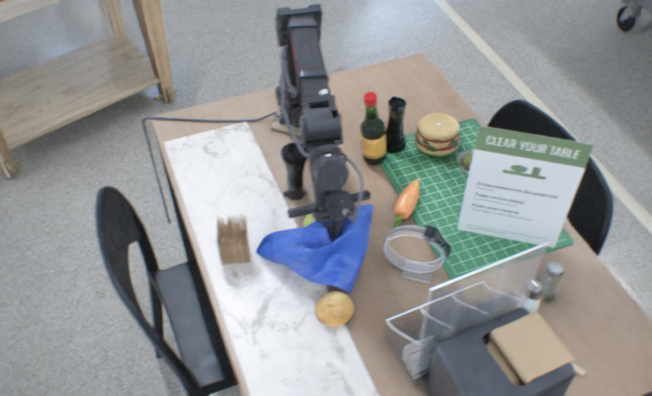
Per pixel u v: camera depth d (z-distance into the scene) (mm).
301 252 1314
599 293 1377
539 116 1685
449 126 1615
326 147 1225
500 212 1420
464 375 1084
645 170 2680
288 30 1300
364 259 1435
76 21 3397
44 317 2202
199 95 2994
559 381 1081
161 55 2760
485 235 1478
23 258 2368
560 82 3068
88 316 2205
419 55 1942
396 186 1579
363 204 1544
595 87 3044
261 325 1321
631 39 3305
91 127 2845
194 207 1533
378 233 1485
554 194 1347
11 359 2097
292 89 1303
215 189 1572
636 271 2338
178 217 1976
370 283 1393
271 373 1250
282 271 1410
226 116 1754
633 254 2390
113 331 2167
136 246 2406
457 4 3519
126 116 2895
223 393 2022
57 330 2169
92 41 3277
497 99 2982
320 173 1204
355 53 3217
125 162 2701
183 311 1678
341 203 1238
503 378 1081
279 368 1257
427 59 1929
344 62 3167
